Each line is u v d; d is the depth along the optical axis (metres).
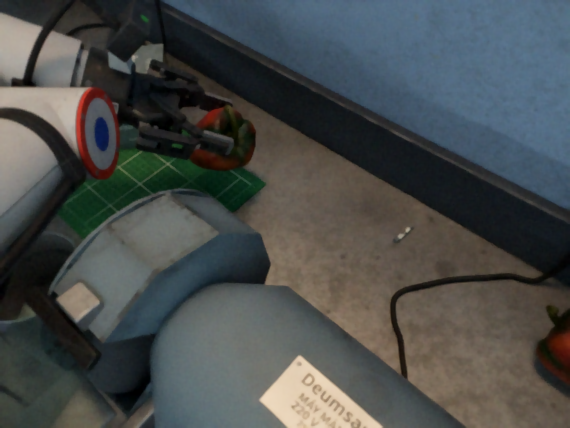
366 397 0.273
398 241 0.605
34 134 0.363
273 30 0.665
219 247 0.340
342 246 0.607
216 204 0.390
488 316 0.542
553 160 0.494
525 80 0.462
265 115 0.763
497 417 0.479
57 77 0.482
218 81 0.812
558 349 0.461
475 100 0.512
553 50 0.429
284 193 0.664
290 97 0.700
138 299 0.300
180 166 0.700
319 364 0.284
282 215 0.641
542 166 0.507
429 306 0.552
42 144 0.364
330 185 0.669
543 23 0.421
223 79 0.797
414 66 0.539
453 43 0.489
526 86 0.465
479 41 0.470
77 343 0.292
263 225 0.632
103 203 0.664
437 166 0.582
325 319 0.327
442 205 0.618
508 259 0.585
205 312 0.315
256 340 0.291
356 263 0.591
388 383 0.288
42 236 0.507
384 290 0.567
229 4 0.697
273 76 0.697
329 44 0.608
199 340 0.296
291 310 0.315
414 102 0.570
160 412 0.298
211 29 0.752
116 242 0.318
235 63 0.744
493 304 0.551
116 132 0.466
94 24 0.927
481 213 0.581
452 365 0.511
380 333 0.535
